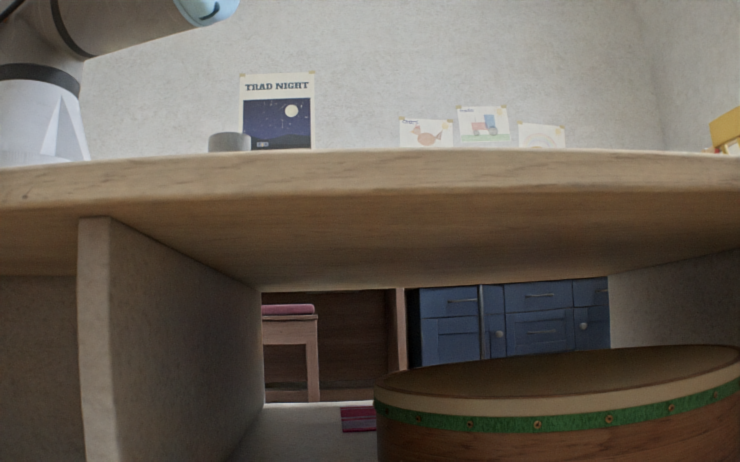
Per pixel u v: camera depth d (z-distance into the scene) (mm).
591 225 420
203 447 506
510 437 385
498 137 3162
